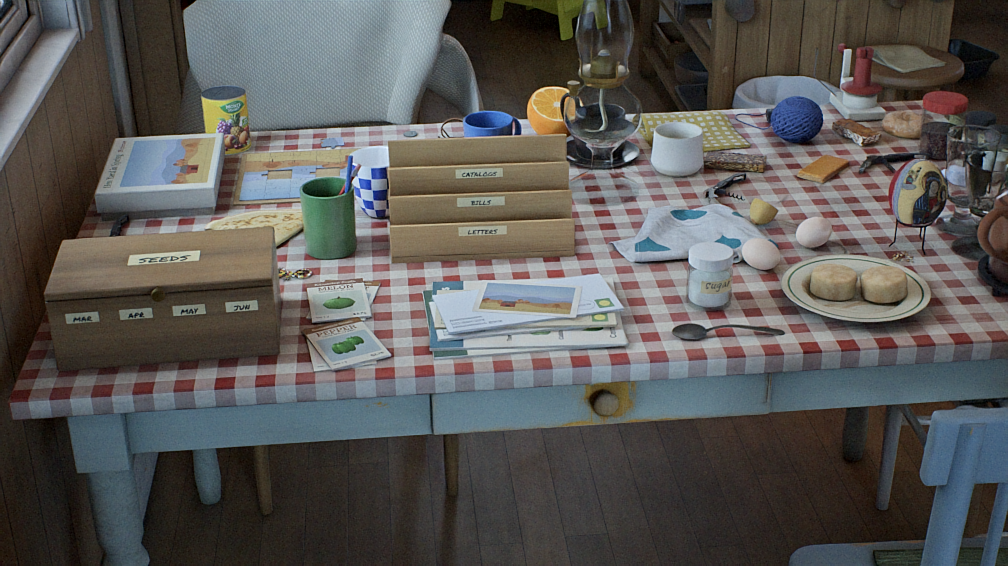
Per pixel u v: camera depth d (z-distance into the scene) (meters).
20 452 1.924
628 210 2.198
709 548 2.637
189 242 1.853
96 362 1.778
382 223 2.167
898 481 2.822
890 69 3.755
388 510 2.757
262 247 1.836
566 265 2.027
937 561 1.411
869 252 2.052
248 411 1.824
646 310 1.901
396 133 2.513
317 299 1.931
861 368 1.886
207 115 2.406
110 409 1.734
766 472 2.855
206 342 1.786
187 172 2.235
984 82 4.974
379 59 2.767
